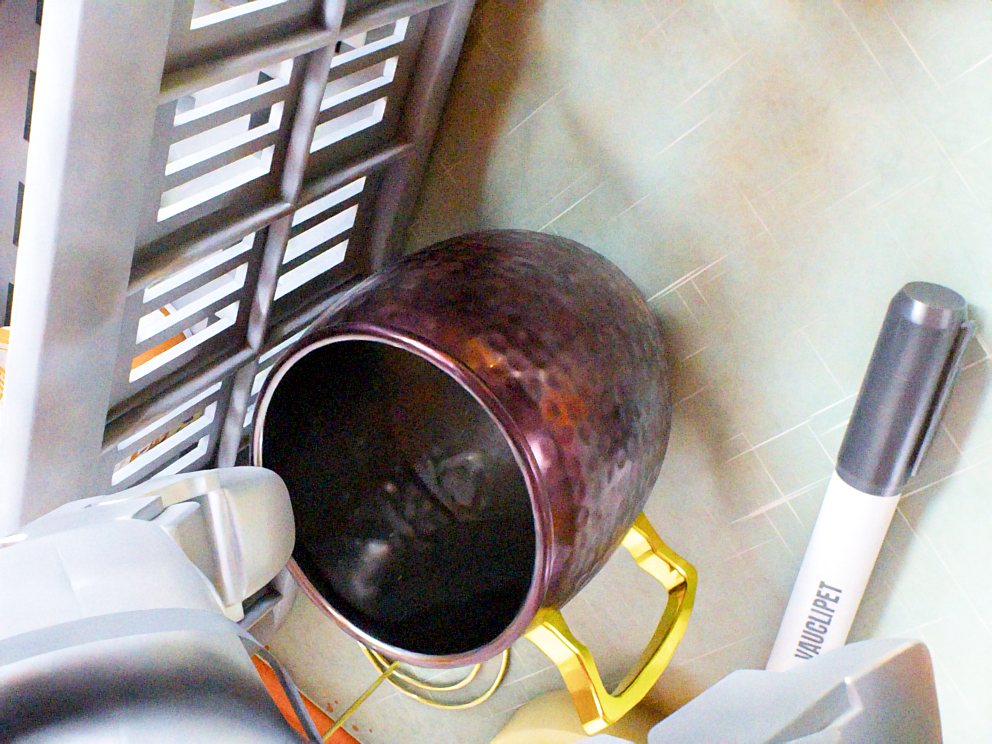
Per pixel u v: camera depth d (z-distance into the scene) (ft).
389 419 1.269
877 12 0.993
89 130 0.787
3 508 0.957
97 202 0.830
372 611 1.137
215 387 1.164
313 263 1.367
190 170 0.946
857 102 1.025
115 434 1.012
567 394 0.961
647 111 1.131
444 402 1.303
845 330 1.096
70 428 0.942
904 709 0.526
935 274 1.037
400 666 1.565
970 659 1.136
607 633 1.362
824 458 1.149
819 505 1.168
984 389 1.047
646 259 1.182
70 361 0.898
